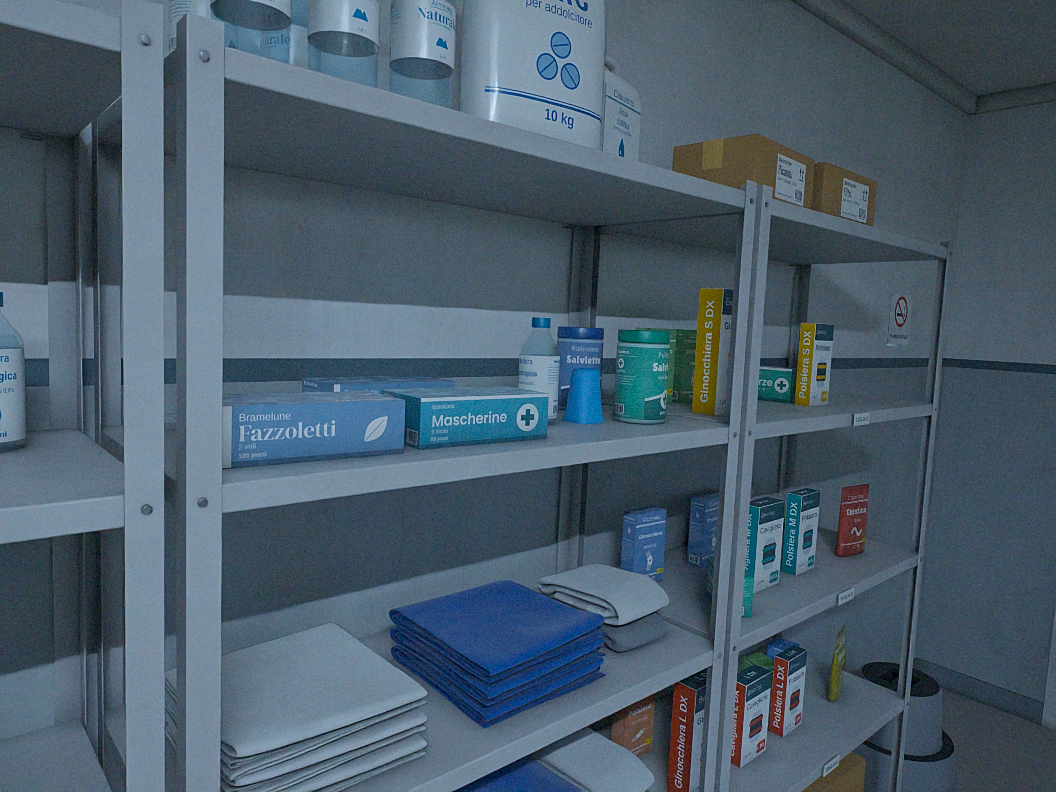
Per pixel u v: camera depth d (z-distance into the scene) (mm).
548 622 1267
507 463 999
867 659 3050
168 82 735
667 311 1929
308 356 1272
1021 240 3073
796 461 2476
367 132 891
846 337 2634
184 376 713
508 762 1057
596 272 1678
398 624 1267
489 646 1162
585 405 1311
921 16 2400
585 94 1115
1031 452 3066
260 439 836
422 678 1227
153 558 704
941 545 3342
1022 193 3066
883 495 2994
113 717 1079
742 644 1467
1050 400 3010
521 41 1041
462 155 994
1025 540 3091
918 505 2096
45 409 1020
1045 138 3000
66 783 927
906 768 2420
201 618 741
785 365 2364
